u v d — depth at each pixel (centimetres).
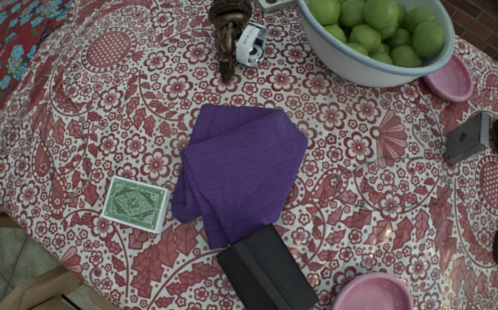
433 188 37.1
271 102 42.1
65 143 40.6
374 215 36.2
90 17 50.0
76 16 50.5
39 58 47.1
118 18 49.3
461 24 99.6
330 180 38.0
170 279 34.0
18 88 44.9
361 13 36.3
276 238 27.8
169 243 35.6
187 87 43.3
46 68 46.1
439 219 35.5
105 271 33.8
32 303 33.4
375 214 36.3
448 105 41.8
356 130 40.4
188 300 33.1
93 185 38.3
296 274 26.6
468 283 31.9
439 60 30.5
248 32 38.5
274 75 43.7
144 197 36.0
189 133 40.7
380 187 37.5
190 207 34.5
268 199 35.3
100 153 39.9
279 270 26.3
